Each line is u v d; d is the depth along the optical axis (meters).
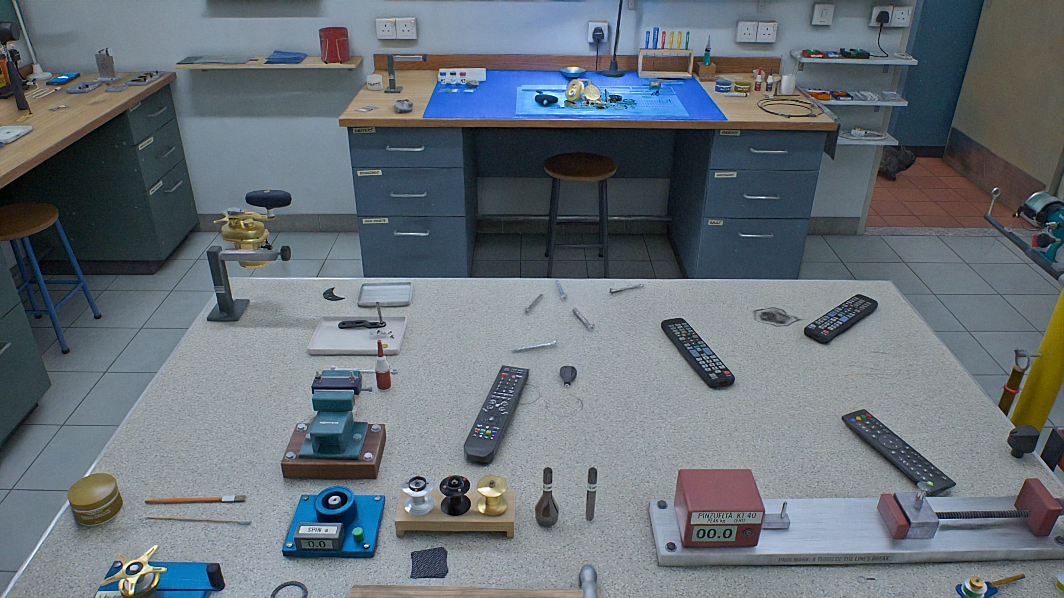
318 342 1.432
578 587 0.953
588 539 1.023
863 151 3.552
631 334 1.471
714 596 0.942
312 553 0.987
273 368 1.362
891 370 1.371
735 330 1.487
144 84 3.115
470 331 1.476
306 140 3.515
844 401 1.290
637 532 1.034
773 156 2.806
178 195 3.435
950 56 4.488
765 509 1.042
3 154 2.370
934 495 1.094
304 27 3.263
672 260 3.509
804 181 2.855
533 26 3.269
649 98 2.940
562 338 1.457
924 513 0.991
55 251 3.273
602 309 1.553
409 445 1.186
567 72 3.262
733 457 1.167
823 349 1.430
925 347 1.437
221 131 3.490
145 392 1.296
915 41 4.447
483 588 0.925
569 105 2.827
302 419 1.238
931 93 4.600
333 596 0.937
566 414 1.256
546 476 1.009
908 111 4.656
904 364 1.387
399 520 1.010
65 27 3.249
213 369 1.358
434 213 2.914
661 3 3.223
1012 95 4.043
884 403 1.285
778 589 0.951
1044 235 1.316
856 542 0.989
